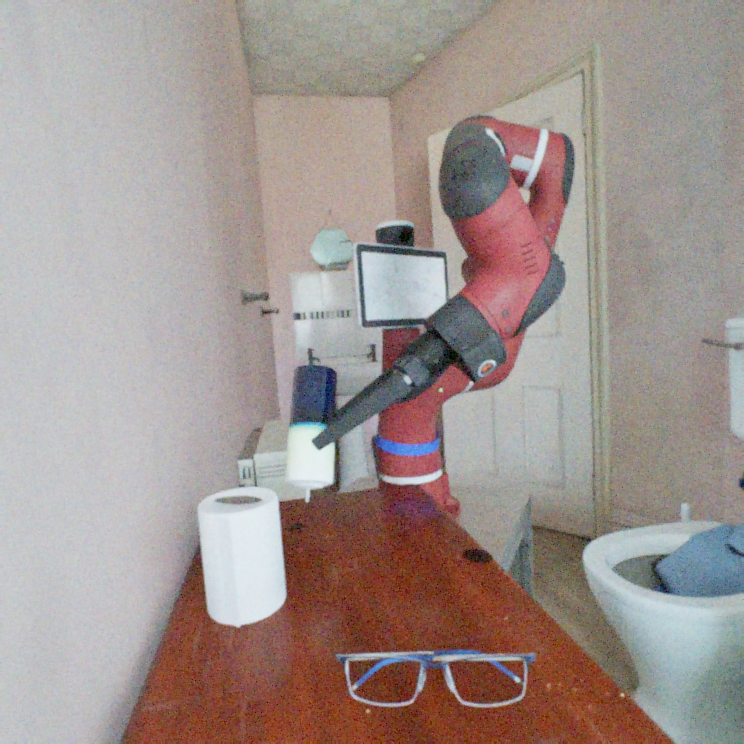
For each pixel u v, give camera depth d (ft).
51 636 0.902
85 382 1.130
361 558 1.674
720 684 3.019
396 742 0.908
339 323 9.675
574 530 6.662
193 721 0.993
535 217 2.706
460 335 1.675
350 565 1.628
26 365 0.893
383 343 3.001
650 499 5.760
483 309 1.682
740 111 4.532
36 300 0.945
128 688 1.231
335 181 9.476
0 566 0.773
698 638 2.862
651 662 3.171
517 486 7.183
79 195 1.179
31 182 0.962
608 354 6.015
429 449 2.910
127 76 1.630
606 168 5.804
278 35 7.376
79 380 1.100
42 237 0.988
